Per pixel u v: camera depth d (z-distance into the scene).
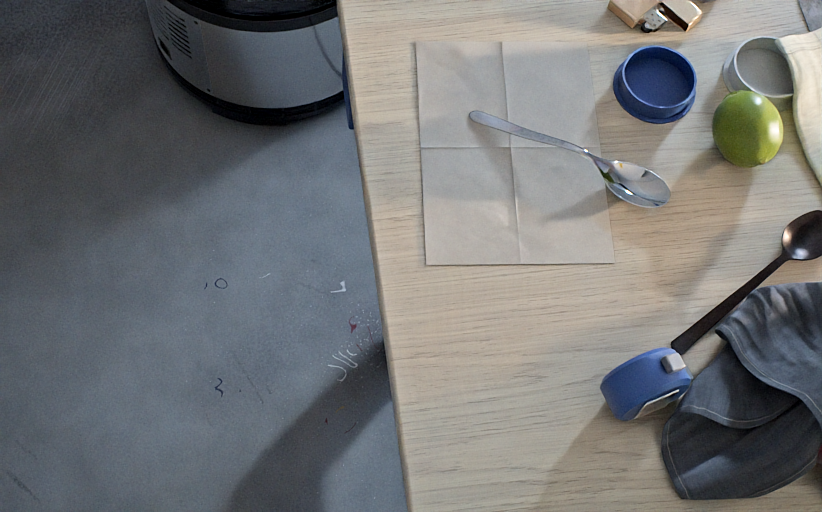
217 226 1.860
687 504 0.882
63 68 1.982
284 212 1.878
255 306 1.801
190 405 1.725
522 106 1.036
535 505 0.876
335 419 1.726
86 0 2.048
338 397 1.742
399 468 1.697
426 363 0.922
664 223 0.990
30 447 1.684
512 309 0.947
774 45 1.068
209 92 1.902
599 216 0.989
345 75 1.088
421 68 1.049
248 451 1.698
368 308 1.809
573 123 1.030
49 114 1.939
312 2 1.679
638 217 0.992
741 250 0.982
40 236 1.837
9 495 1.652
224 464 1.687
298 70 1.814
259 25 1.692
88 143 1.918
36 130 1.924
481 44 1.064
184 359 1.757
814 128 1.034
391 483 1.687
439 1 1.085
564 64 1.059
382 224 0.976
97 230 1.847
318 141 1.941
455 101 1.035
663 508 0.879
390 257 0.963
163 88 1.973
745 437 0.900
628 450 0.898
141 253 1.832
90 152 1.910
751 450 0.886
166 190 1.885
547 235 0.979
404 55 1.055
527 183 1.000
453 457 0.889
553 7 1.088
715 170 1.017
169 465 1.683
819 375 0.873
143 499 1.659
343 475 1.689
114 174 1.894
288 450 1.701
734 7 1.099
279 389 1.743
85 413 1.711
